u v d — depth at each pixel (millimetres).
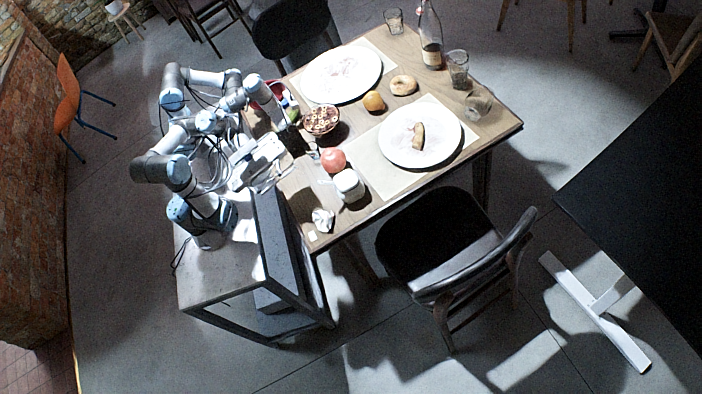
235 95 1233
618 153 1110
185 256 1300
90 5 3681
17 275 1960
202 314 1278
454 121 1253
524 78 2243
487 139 1211
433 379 1572
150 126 2986
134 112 3174
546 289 1628
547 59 2275
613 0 2413
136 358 1969
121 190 2699
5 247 1959
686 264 885
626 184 1054
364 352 1708
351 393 1627
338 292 1885
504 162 1999
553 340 1512
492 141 1203
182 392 1807
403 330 1714
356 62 1537
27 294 1968
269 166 1151
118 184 2744
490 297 1683
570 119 2019
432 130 1273
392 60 1502
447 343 1467
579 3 2472
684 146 1049
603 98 2028
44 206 2578
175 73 1175
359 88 1456
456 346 1617
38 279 2139
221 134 1120
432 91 1369
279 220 1875
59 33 3686
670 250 919
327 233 1193
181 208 1134
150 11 4116
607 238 996
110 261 2381
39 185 2617
